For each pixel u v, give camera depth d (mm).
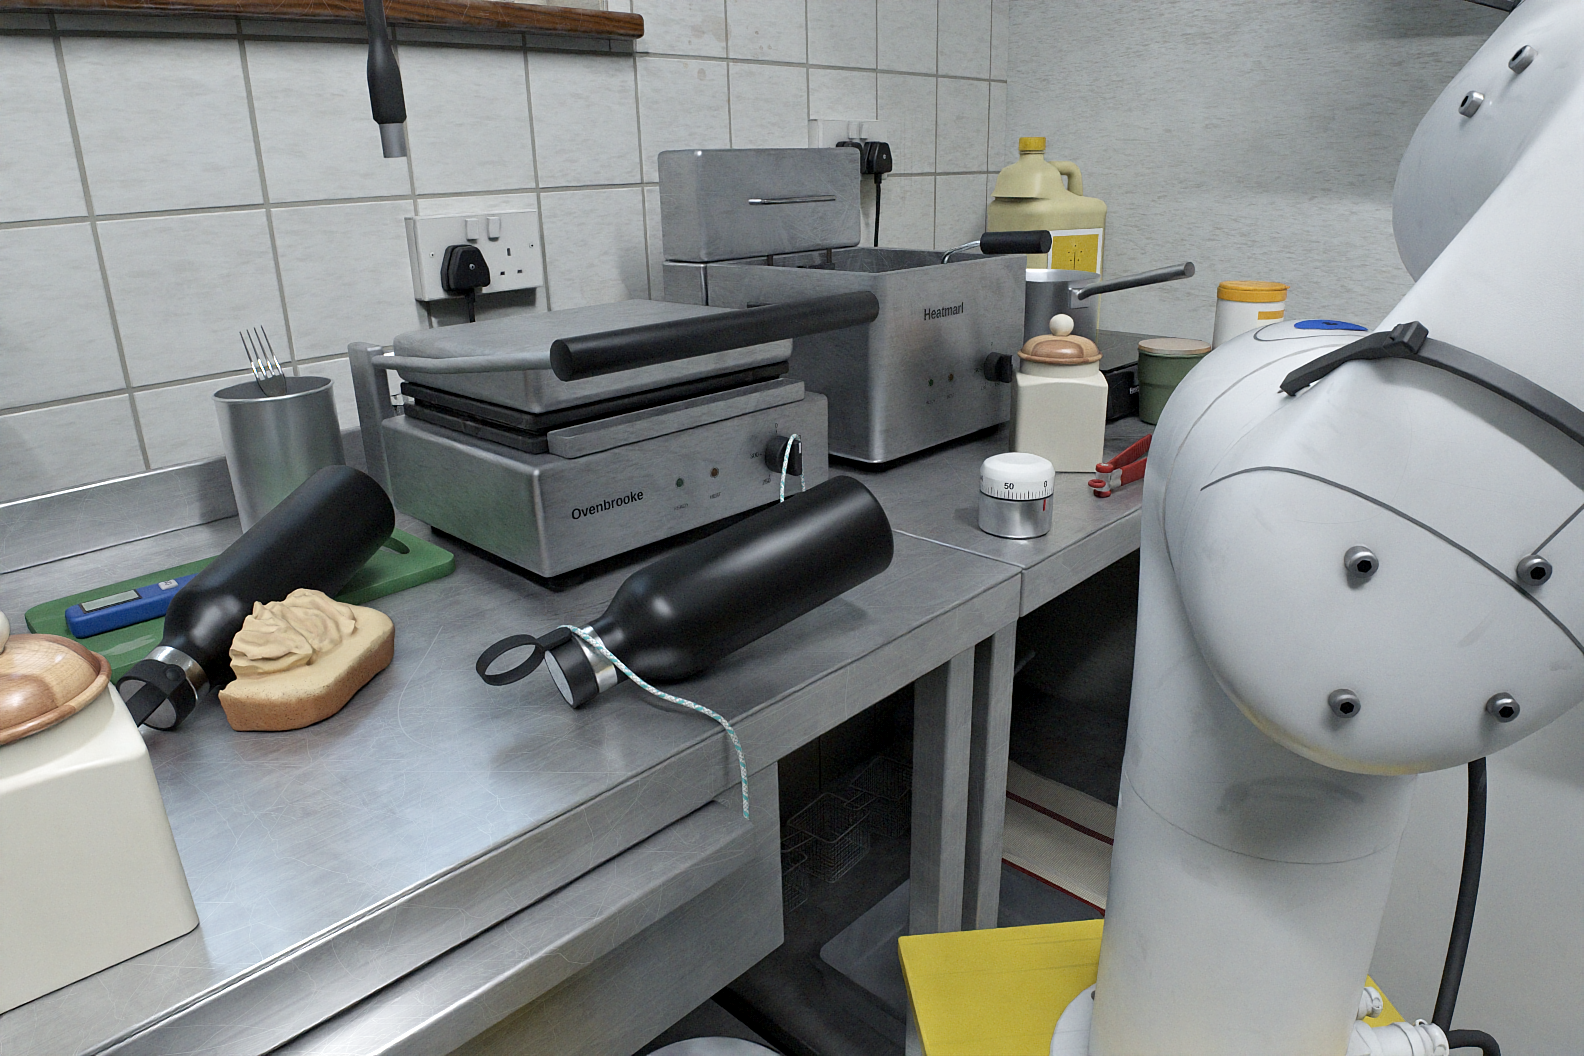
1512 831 892
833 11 1406
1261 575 220
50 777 368
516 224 1104
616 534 772
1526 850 888
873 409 989
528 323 881
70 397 859
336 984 430
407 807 504
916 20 1534
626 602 596
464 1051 497
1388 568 206
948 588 749
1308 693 221
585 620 713
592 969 550
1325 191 1432
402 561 798
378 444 884
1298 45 1403
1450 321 195
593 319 892
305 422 861
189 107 874
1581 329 183
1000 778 907
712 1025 1240
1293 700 223
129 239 864
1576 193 181
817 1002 1272
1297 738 229
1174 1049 352
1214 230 1560
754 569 612
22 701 364
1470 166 230
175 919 412
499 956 473
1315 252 1464
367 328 1038
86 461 878
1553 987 897
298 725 575
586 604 739
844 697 652
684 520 819
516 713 592
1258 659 225
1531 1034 921
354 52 965
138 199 862
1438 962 971
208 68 877
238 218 925
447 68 1035
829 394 1022
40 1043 360
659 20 1206
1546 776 861
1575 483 190
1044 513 838
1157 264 1639
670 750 550
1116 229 1672
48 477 859
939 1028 445
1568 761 846
